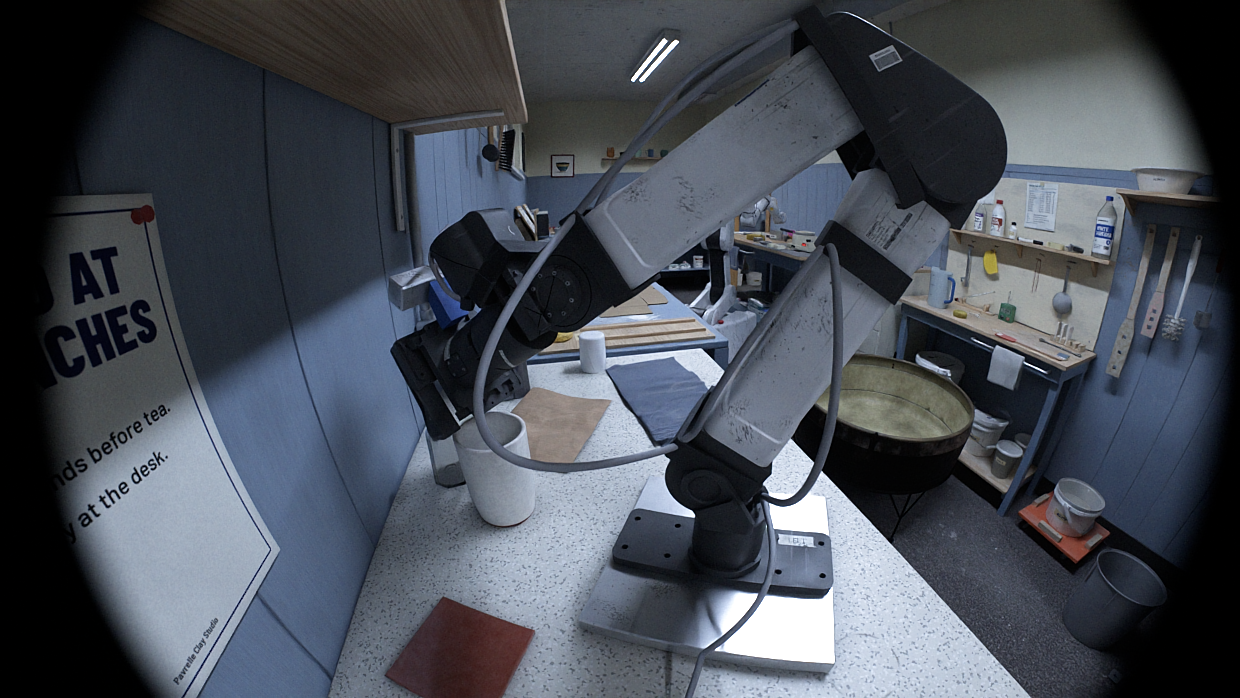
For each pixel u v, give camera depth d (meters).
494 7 0.201
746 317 2.860
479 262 0.293
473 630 0.264
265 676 0.140
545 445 0.527
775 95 0.190
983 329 1.366
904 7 1.570
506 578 0.330
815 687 0.213
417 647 0.239
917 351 2.106
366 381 0.406
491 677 0.225
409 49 0.240
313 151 0.287
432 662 0.228
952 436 1.129
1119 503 0.889
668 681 0.234
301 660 0.177
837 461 1.346
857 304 0.215
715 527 0.278
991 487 1.428
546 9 1.994
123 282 0.102
